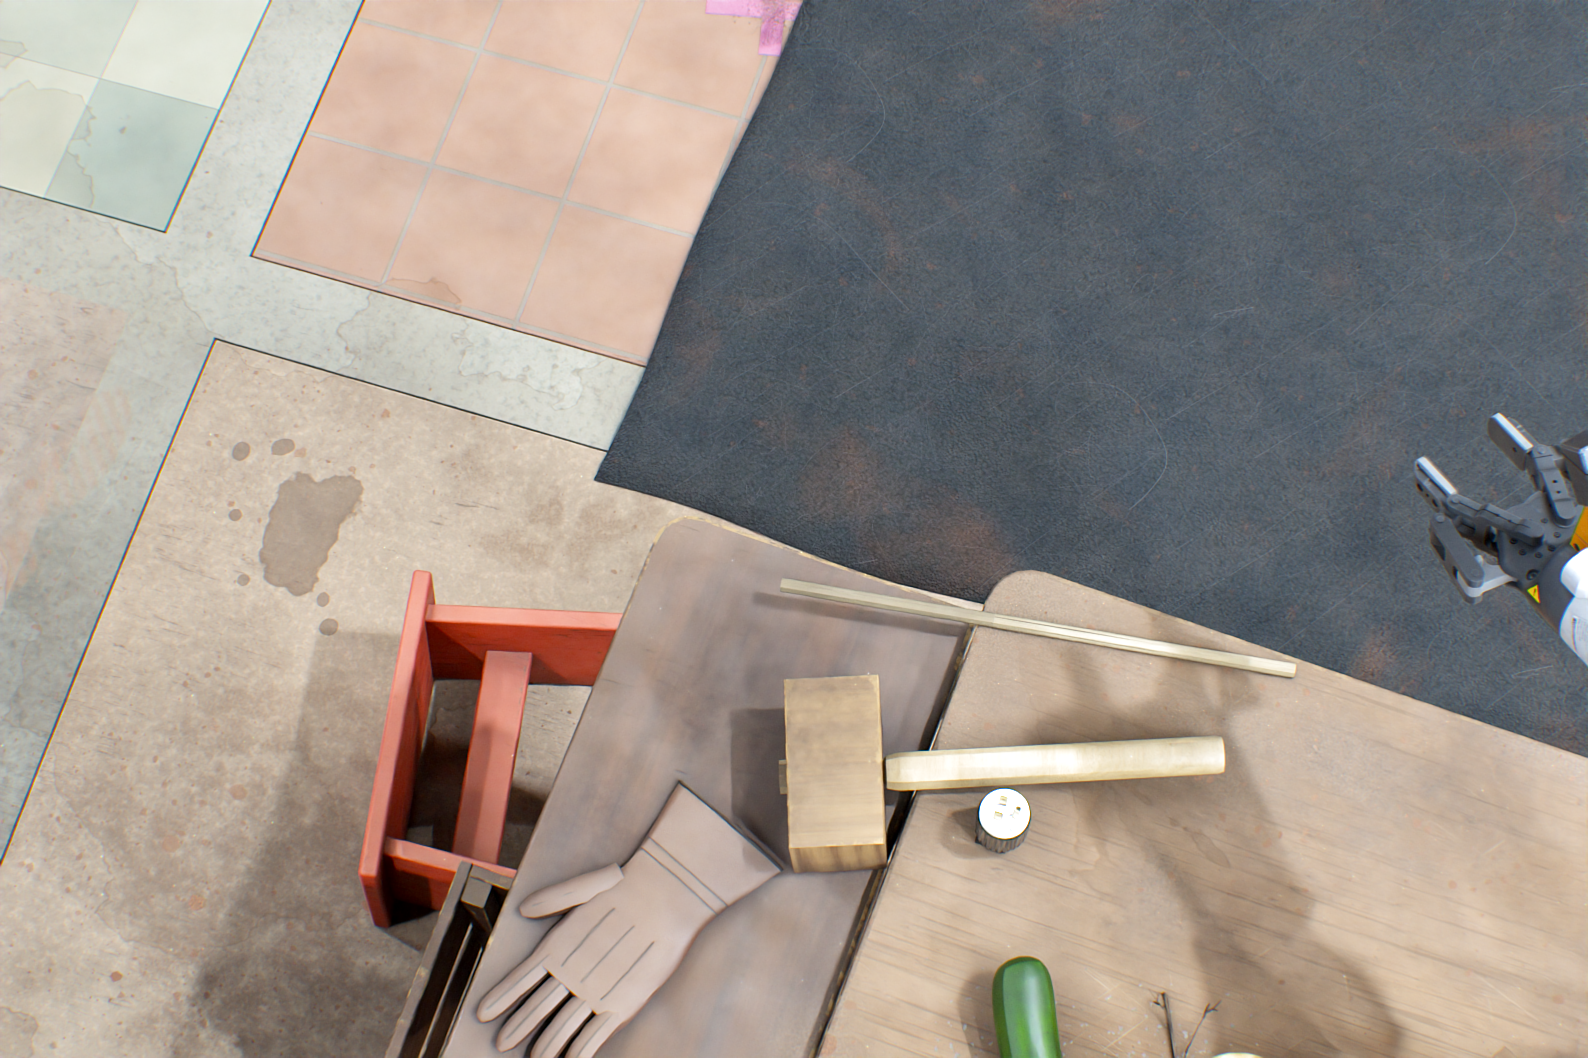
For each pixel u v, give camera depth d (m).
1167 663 2.163
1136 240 3.002
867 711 2.096
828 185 3.022
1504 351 2.959
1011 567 2.860
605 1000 2.070
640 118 3.059
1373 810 2.119
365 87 3.071
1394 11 3.117
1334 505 2.890
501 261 2.991
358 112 3.059
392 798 2.573
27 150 3.039
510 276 2.985
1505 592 2.856
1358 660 2.827
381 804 2.558
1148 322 2.966
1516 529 1.769
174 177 3.027
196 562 2.859
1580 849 2.109
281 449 2.907
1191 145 3.047
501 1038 2.061
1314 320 2.969
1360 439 2.918
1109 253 2.996
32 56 3.085
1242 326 2.965
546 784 2.775
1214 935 2.082
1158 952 2.077
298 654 2.823
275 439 2.911
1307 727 2.144
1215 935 2.082
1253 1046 2.051
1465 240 3.009
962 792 2.122
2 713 2.794
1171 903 2.091
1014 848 2.091
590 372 2.943
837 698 2.101
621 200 3.020
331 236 3.001
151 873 2.735
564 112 3.061
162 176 3.027
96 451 2.904
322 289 2.977
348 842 2.750
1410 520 2.885
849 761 2.082
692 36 3.099
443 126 3.053
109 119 3.054
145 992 2.689
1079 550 2.868
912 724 2.169
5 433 2.910
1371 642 2.834
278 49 3.089
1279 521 2.882
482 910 2.372
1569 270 2.997
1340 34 3.104
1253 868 2.102
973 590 2.850
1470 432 2.923
